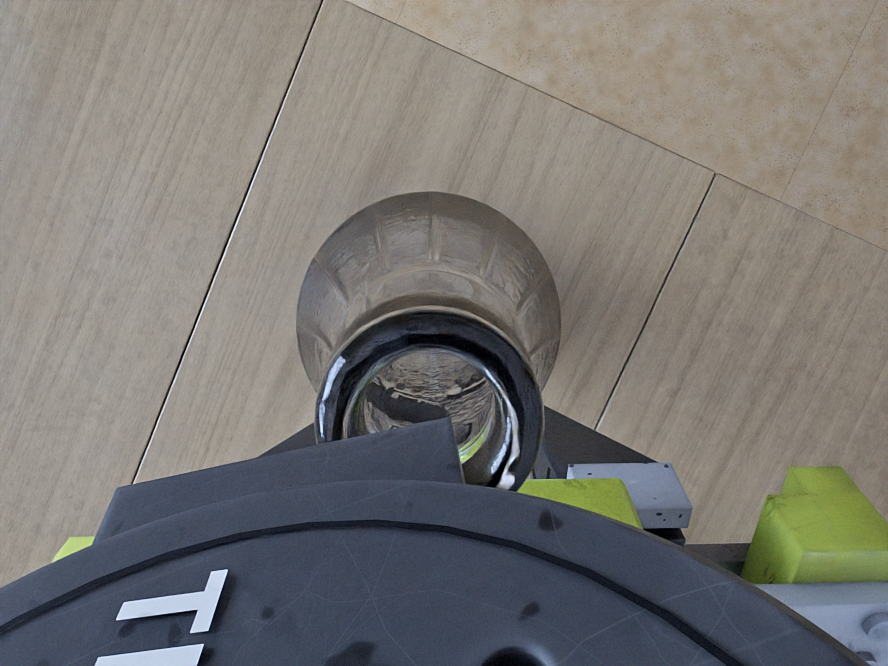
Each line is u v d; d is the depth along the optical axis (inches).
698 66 39.83
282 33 11.02
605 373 11.88
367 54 11.09
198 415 11.80
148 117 11.14
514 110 11.26
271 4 10.96
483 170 11.38
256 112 11.17
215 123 11.18
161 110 11.13
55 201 11.28
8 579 12.11
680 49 39.68
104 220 11.34
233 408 11.80
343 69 11.12
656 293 11.72
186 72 11.06
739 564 5.97
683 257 11.65
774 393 12.00
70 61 11.00
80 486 11.92
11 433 11.77
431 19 39.14
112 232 11.37
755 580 5.78
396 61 11.12
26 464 11.84
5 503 11.92
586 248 11.59
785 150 40.57
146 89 11.08
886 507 12.32
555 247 11.57
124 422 11.79
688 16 39.45
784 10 39.54
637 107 40.05
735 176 40.70
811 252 11.69
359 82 11.15
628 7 39.31
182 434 11.84
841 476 5.80
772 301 11.78
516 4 39.14
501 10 39.16
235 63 11.06
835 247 11.69
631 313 11.75
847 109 40.35
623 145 11.38
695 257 11.65
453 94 11.21
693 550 6.04
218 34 11.00
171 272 11.47
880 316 11.86
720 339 11.85
